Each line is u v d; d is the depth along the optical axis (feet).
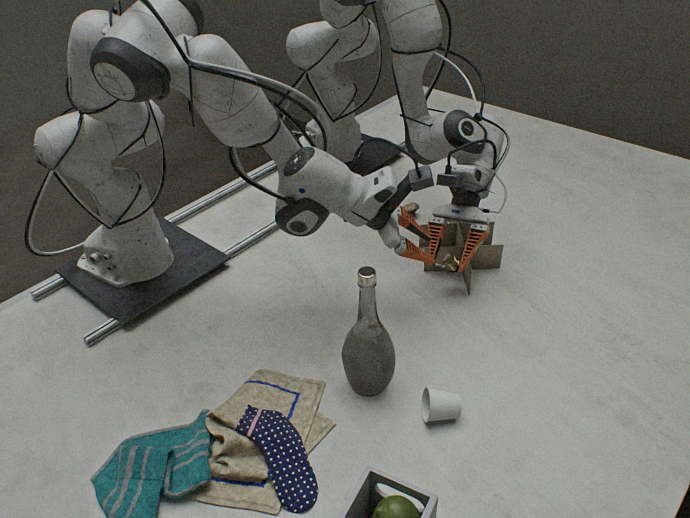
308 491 3.117
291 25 11.223
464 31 9.002
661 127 7.868
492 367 3.797
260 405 3.501
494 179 5.634
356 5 4.240
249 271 4.637
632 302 4.239
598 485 3.135
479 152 4.197
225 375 3.805
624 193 5.377
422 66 4.271
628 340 3.949
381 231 3.803
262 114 3.210
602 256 4.664
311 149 3.514
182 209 5.388
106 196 4.024
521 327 4.072
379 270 4.603
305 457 3.266
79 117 3.480
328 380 3.749
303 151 3.526
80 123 3.690
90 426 3.522
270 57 12.031
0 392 3.746
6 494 3.188
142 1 2.898
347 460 3.294
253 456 3.301
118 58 2.829
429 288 4.419
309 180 3.481
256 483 3.183
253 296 4.403
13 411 3.625
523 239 4.869
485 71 9.109
